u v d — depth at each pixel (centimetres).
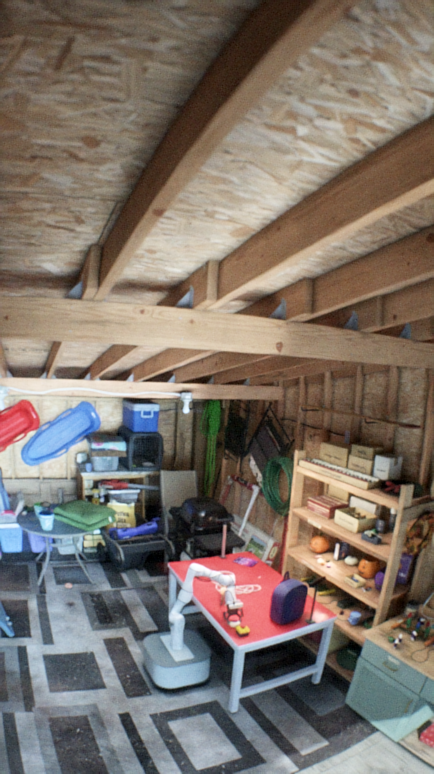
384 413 330.6
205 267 144.4
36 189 88.0
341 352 185.3
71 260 135.7
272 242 113.0
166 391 404.5
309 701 251.0
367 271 133.8
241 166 85.6
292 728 220.9
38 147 71.5
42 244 120.2
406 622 240.0
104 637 325.3
